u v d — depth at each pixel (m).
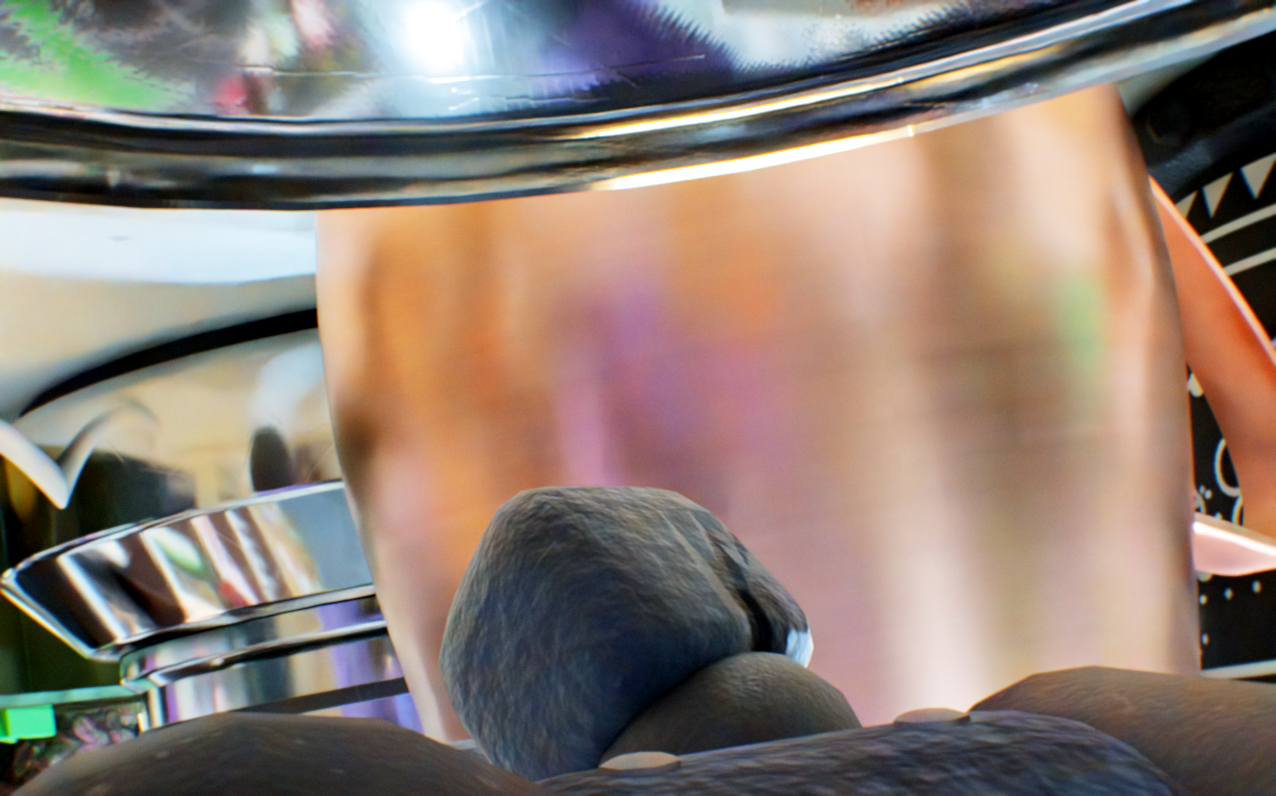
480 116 0.096
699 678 0.086
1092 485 0.162
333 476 0.366
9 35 0.082
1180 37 0.094
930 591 0.155
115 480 0.380
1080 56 0.096
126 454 0.379
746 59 0.098
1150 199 0.182
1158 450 0.171
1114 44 0.095
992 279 0.159
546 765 0.089
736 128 0.100
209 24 0.089
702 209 0.156
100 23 0.086
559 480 0.159
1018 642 0.157
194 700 0.408
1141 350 0.170
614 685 0.086
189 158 0.090
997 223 0.160
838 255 0.155
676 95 0.098
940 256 0.157
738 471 0.154
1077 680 0.059
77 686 1.695
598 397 0.157
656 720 0.085
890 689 0.154
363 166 0.094
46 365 0.389
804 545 0.154
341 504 0.369
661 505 0.096
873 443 0.154
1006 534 0.157
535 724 0.090
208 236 0.318
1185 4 0.094
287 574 0.379
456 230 0.165
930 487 0.155
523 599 0.091
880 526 0.154
